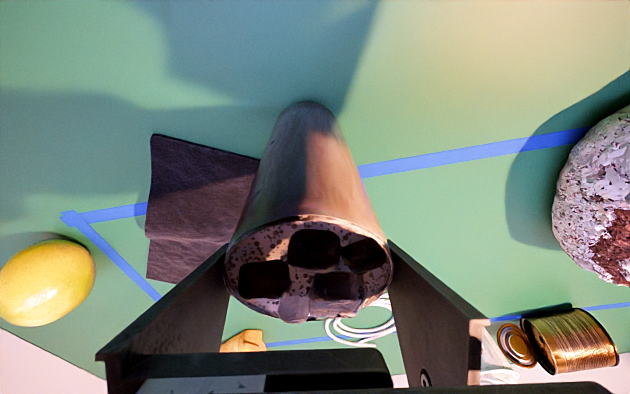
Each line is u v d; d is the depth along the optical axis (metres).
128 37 0.182
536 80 0.208
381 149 0.242
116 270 0.341
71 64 0.191
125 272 0.343
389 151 0.244
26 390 0.442
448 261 0.350
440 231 0.313
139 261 0.331
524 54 0.196
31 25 0.176
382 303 0.405
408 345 0.095
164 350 0.064
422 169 0.257
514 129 0.234
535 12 0.180
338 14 0.177
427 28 0.184
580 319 0.399
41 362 0.469
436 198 0.281
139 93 0.205
